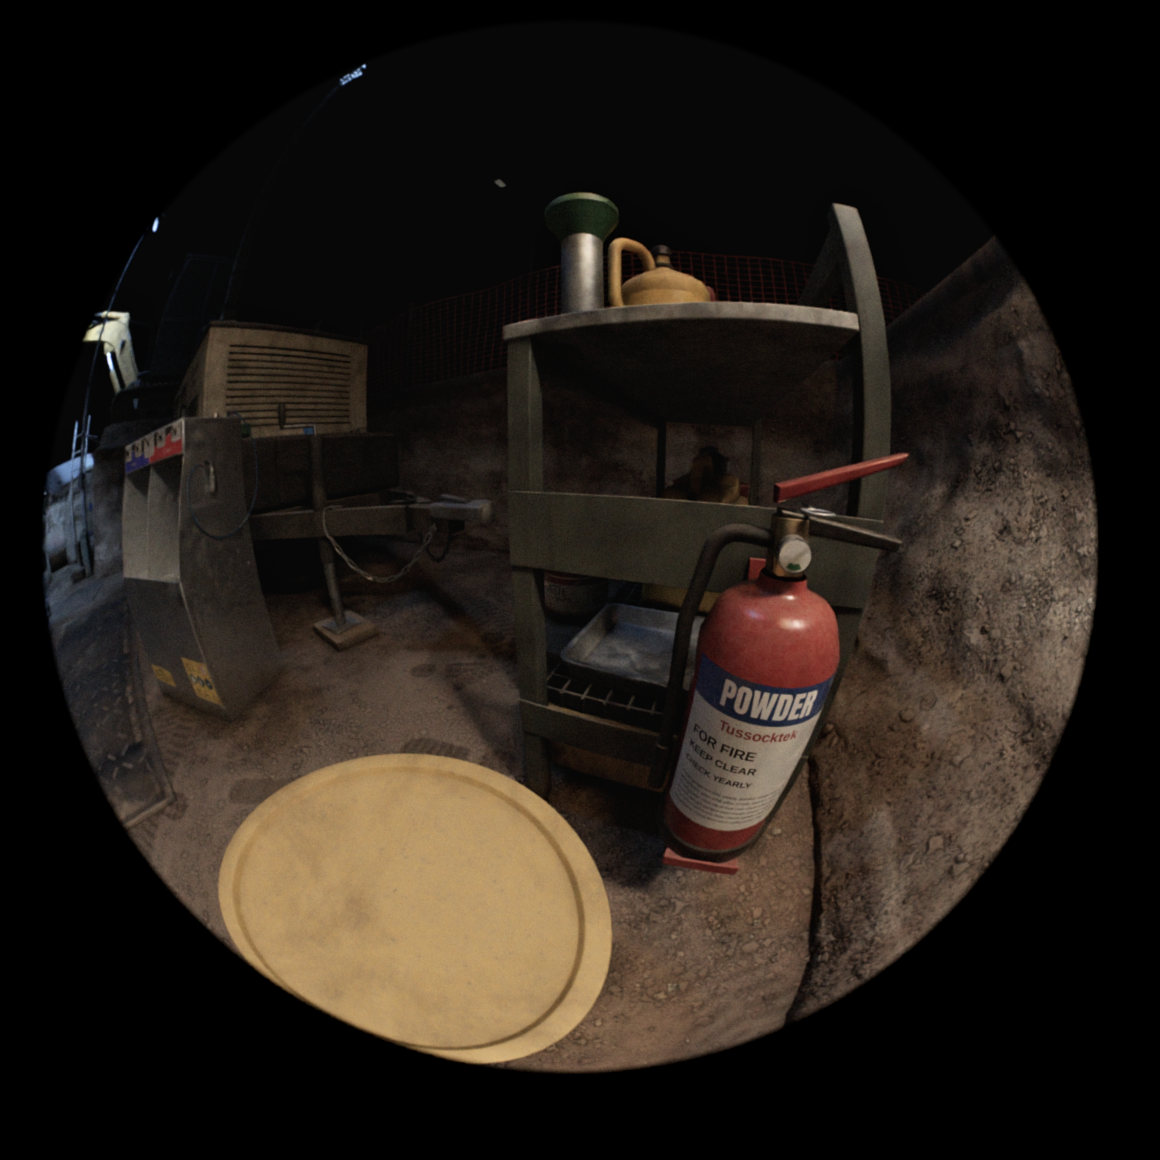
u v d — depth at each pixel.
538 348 0.413
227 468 0.691
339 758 0.631
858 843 0.317
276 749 0.598
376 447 1.605
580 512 0.417
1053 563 0.183
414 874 0.173
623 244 0.462
